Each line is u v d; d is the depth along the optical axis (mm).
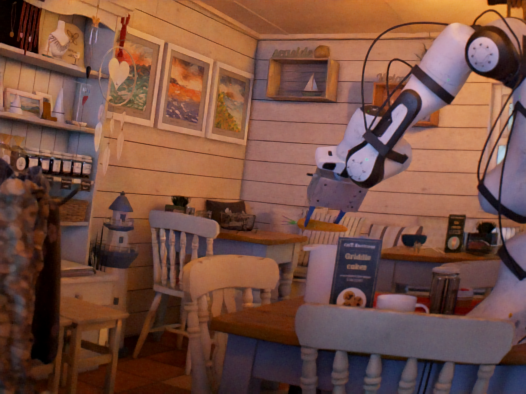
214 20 4832
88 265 3404
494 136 4318
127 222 3965
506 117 4338
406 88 1452
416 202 4368
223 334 1750
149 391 2852
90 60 3623
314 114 4947
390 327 1096
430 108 1426
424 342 1057
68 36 3554
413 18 4343
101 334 3114
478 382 1002
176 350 3708
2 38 3033
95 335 3088
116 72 3505
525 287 1199
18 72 3291
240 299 4354
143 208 4098
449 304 1488
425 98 1420
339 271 1509
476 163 4219
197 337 1597
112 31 3587
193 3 4604
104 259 3535
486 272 1931
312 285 1670
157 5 4283
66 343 2780
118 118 3886
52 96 3477
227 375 1432
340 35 4970
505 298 1203
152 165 4189
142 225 4083
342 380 1142
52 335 834
